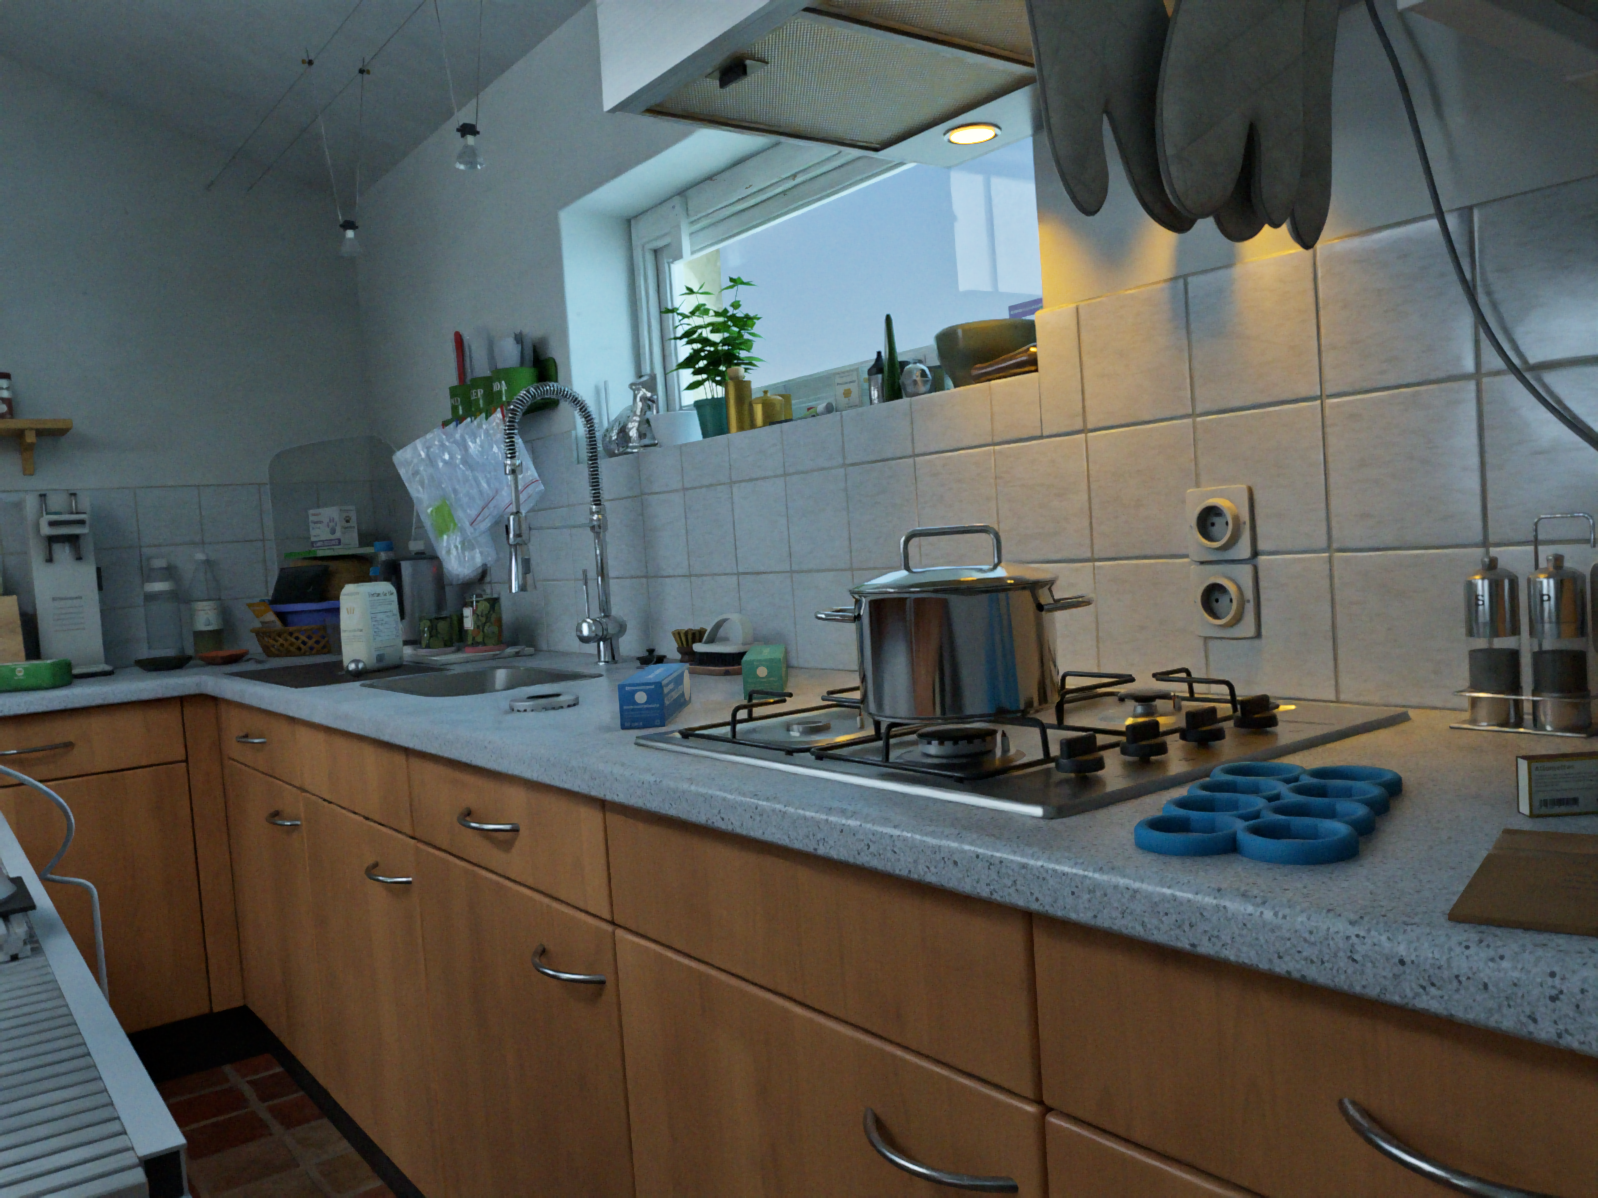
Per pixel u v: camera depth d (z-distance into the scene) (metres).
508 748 1.405
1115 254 1.445
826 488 1.901
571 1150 1.445
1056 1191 0.825
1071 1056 0.804
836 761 1.116
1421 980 0.576
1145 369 1.415
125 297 3.214
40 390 3.098
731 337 2.176
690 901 1.177
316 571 3.193
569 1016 1.417
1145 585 1.440
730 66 1.248
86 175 3.159
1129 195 1.423
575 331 2.568
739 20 1.133
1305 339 1.256
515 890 1.510
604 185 2.392
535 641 2.782
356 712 1.852
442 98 2.855
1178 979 0.731
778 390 2.329
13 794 2.553
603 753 1.271
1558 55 0.783
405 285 3.269
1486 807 0.797
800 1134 1.062
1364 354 1.208
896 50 1.240
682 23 1.208
